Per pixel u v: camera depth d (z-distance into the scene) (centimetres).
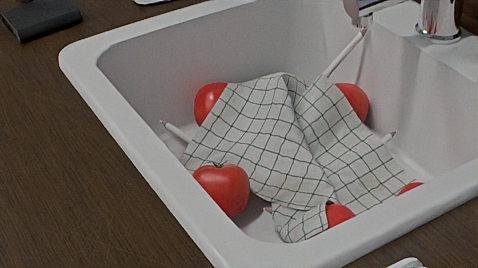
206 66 73.7
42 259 44.6
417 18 69.3
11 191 49.7
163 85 71.8
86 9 72.8
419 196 48.3
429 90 66.0
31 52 65.7
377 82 72.6
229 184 61.9
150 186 50.0
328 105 71.1
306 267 43.1
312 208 60.4
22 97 59.4
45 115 57.1
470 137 63.6
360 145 71.3
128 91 69.5
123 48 66.1
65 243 45.7
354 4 56.7
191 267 44.2
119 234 46.3
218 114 71.5
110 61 65.9
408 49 66.1
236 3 71.3
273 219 64.9
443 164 68.7
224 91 72.0
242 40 74.4
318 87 71.9
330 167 69.7
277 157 68.9
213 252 43.9
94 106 56.7
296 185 67.5
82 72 60.8
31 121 56.5
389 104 72.4
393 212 47.1
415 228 47.0
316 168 68.0
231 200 62.4
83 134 54.9
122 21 70.2
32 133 55.1
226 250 44.2
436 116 66.7
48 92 59.9
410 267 37.1
